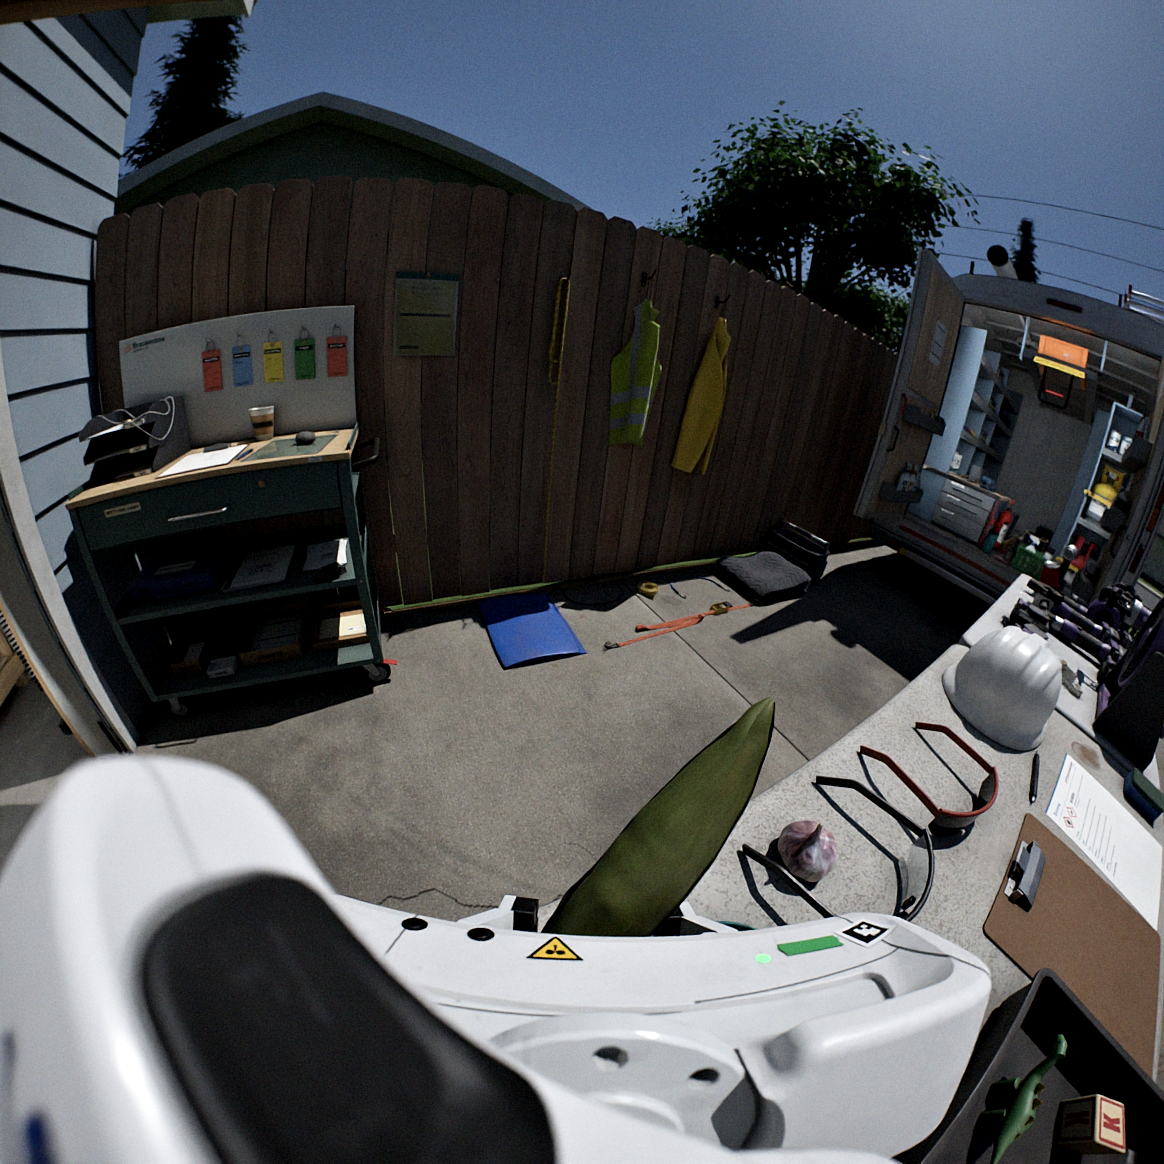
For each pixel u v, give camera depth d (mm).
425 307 1206
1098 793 329
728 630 1997
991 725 454
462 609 1873
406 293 1147
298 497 929
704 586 2379
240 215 702
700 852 119
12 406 310
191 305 775
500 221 1151
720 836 121
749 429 2251
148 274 613
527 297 1362
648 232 1402
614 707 1460
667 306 1635
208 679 1048
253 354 964
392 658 1511
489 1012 63
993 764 408
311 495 946
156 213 506
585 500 1980
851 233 6370
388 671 1376
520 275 1302
